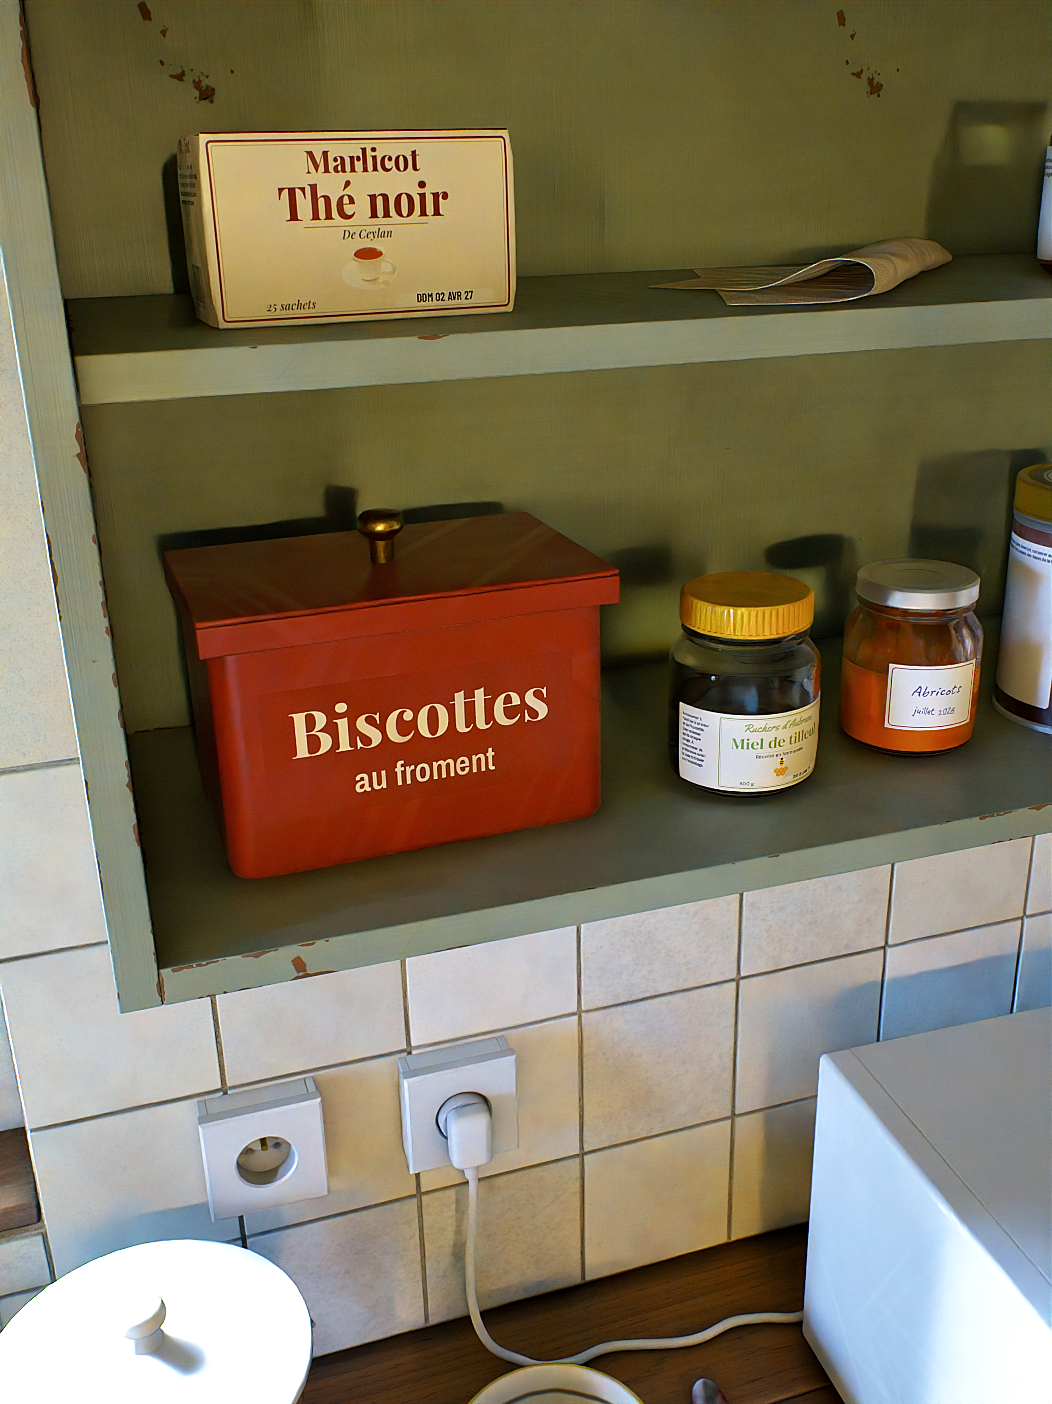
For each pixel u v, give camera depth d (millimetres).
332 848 646
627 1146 1067
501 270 592
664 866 647
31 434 485
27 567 782
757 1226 1143
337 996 936
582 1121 1046
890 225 859
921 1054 943
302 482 796
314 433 788
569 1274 1093
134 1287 844
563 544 690
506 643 643
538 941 974
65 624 512
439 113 751
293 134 543
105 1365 786
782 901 1032
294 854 640
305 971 595
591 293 683
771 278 717
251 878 640
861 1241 918
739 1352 1040
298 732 620
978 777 732
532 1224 1062
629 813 701
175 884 641
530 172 777
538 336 544
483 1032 990
